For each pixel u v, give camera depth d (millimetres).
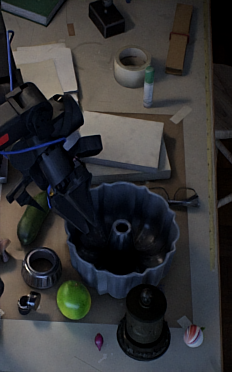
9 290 2381
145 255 2446
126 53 2870
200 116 2764
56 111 2070
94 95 2814
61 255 2450
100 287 2322
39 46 2922
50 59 2863
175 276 2412
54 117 2063
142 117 2758
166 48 2944
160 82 2850
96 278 2307
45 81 2813
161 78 2861
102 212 2489
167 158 2625
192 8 3037
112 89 2830
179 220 2524
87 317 2334
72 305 2281
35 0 3028
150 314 2217
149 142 2635
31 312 2342
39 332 2307
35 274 2370
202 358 2266
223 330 3326
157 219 2459
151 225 2474
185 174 2624
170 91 2827
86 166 2604
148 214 2467
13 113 2007
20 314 2338
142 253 2443
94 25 3008
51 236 2487
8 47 2261
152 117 2758
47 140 2073
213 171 2633
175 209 2547
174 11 3053
